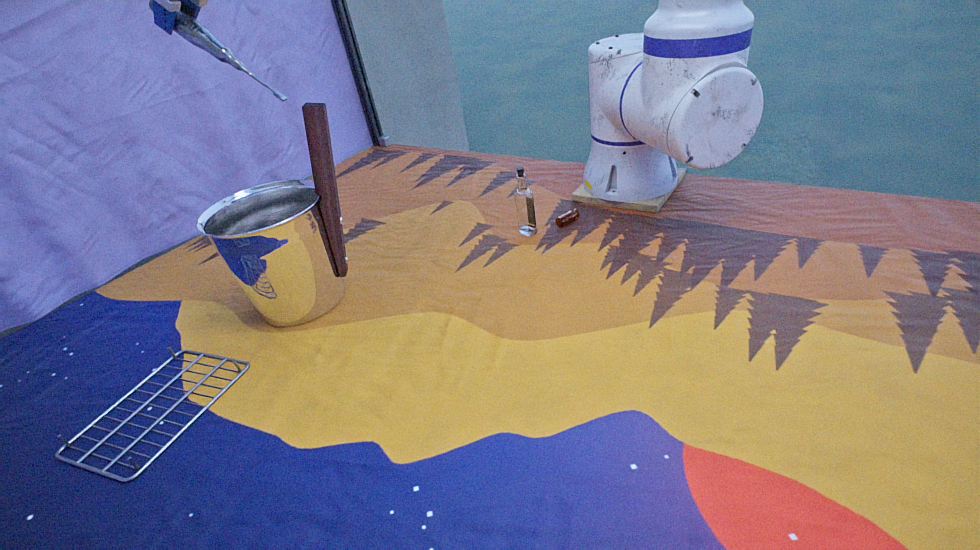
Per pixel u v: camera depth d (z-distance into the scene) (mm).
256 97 1300
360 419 678
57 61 972
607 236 973
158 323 943
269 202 917
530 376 699
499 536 520
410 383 721
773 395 616
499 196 1188
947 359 624
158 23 636
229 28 1211
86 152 1044
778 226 918
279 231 771
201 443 683
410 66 2482
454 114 2834
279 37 1309
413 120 2577
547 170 1273
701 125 774
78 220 1052
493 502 552
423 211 1179
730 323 729
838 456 540
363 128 1605
